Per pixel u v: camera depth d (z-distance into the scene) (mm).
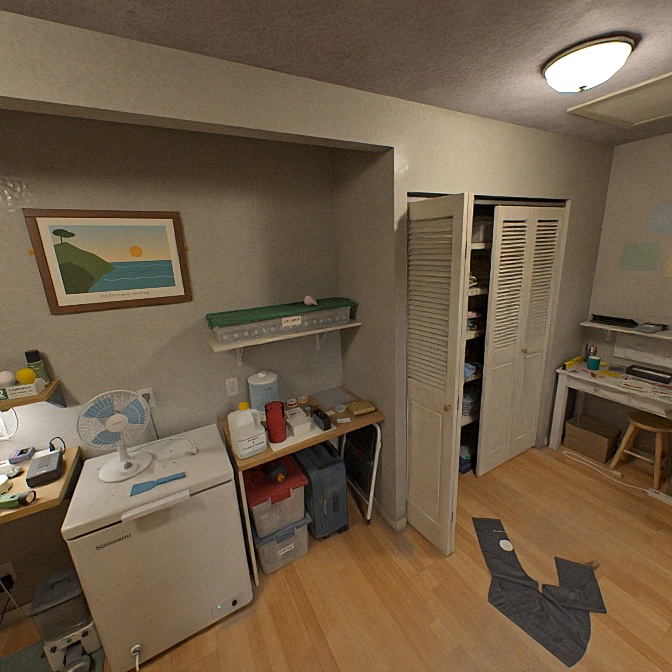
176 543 1393
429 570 1812
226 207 1751
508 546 1928
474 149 1735
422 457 1886
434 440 1779
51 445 1535
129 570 1317
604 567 1781
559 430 2721
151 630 1418
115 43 952
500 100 1522
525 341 2428
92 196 1467
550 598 1615
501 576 1744
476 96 1467
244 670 1419
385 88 1349
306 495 1953
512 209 2038
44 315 1469
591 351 2739
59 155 1385
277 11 884
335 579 1788
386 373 1858
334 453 2003
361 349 2060
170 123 1098
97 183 1466
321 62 1137
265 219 1866
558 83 1220
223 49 1037
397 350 1757
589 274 2630
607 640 1460
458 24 974
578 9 935
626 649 1425
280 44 1026
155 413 1787
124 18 882
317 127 1295
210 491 1421
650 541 1917
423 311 1664
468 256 1447
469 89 1396
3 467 1447
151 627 1415
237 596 1604
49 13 851
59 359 1528
